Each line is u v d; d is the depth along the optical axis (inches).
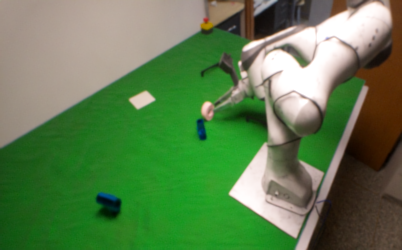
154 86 47.07
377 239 68.13
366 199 76.59
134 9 46.45
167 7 52.90
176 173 33.61
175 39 58.02
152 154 35.73
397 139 79.62
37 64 36.11
